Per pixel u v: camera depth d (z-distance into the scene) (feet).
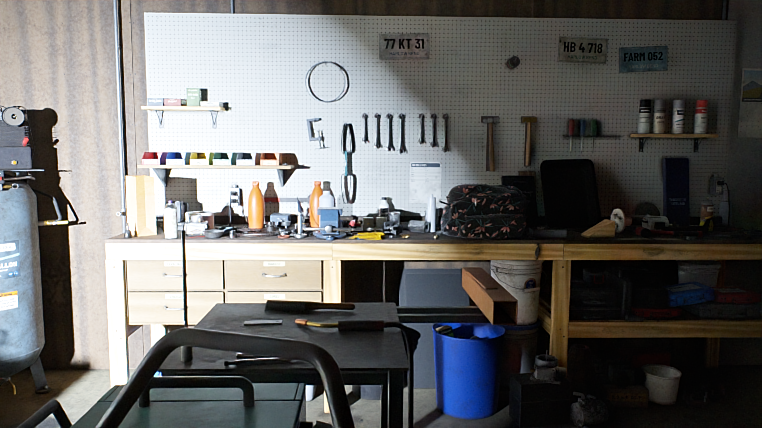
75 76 11.731
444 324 11.088
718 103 12.104
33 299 10.797
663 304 10.732
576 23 11.842
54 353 12.317
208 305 10.220
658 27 11.902
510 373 11.000
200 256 10.058
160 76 11.701
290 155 11.947
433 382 11.550
